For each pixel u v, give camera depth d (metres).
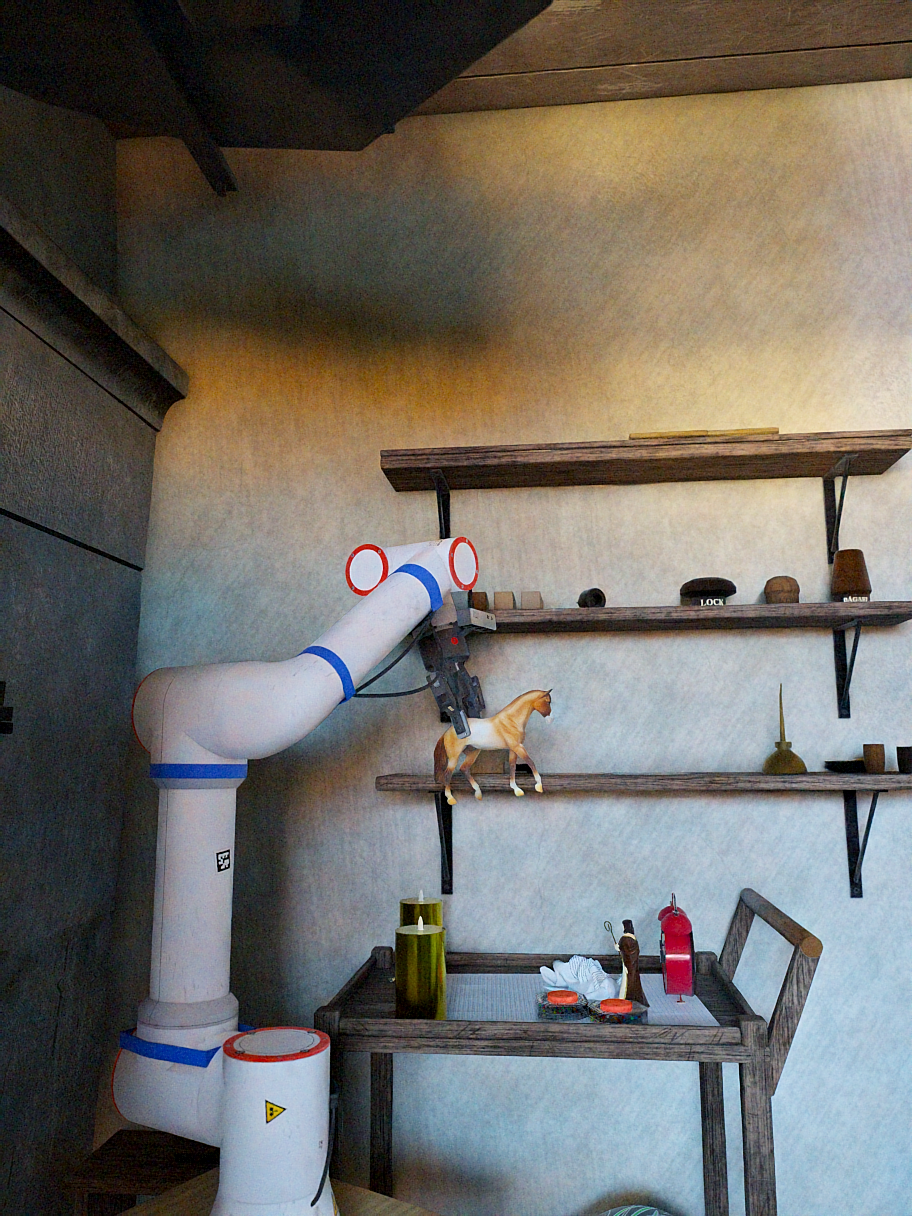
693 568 1.828
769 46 1.834
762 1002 1.700
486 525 1.885
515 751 1.419
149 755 1.890
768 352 1.875
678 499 1.851
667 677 1.803
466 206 1.991
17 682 1.503
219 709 1.085
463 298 1.961
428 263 1.981
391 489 1.917
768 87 1.949
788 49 1.843
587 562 1.852
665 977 1.478
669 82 1.932
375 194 2.018
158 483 1.974
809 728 1.761
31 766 1.551
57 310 1.550
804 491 1.827
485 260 1.968
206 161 1.047
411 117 2.035
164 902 1.106
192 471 1.969
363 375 1.960
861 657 1.770
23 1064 1.551
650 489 1.860
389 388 1.950
